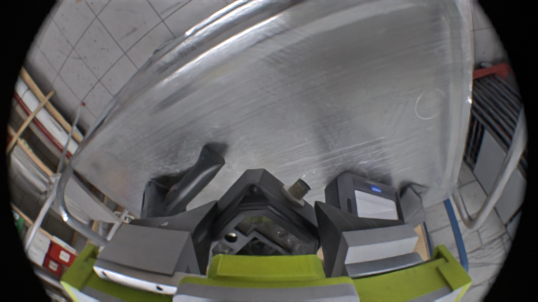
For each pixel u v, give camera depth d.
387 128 0.317
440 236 0.915
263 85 0.279
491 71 0.723
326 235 0.123
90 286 0.064
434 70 0.235
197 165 0.338
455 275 0.067
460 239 0.459
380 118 0.305
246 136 0.343
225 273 0.060
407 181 0.411
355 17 0.205
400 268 0.083
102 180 0.461
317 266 0.065
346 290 0.055
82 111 1.267
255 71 0.265
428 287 0.067
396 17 0.196
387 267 0.084
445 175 0.395
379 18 0.201
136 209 0.549
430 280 0.071
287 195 0.155
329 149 0.355
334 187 0.388
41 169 0.981
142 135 0.348
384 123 0.310
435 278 0.071
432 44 0.209
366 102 0.287
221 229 0.136
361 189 0.368
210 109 0.309
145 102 0.292
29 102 0.914
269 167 0.392
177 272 0.074
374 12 0.197
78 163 0.409
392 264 0.085
